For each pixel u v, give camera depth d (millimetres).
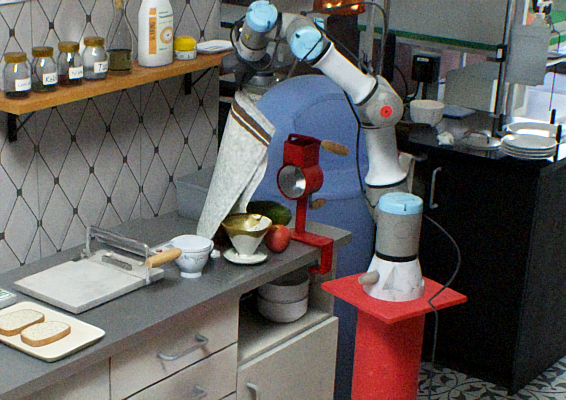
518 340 3919
